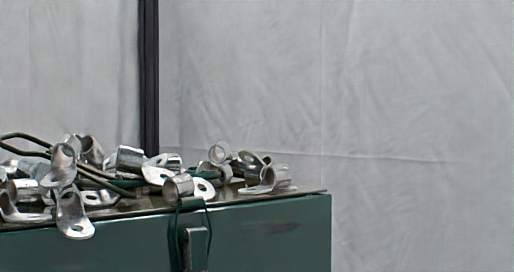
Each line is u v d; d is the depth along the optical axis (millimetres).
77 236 396
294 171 1220
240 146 1284
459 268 1076
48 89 1181
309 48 1191
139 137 1377
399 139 1113
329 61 1179
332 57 1176
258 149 1273
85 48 1263
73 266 418
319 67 1186
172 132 1392
